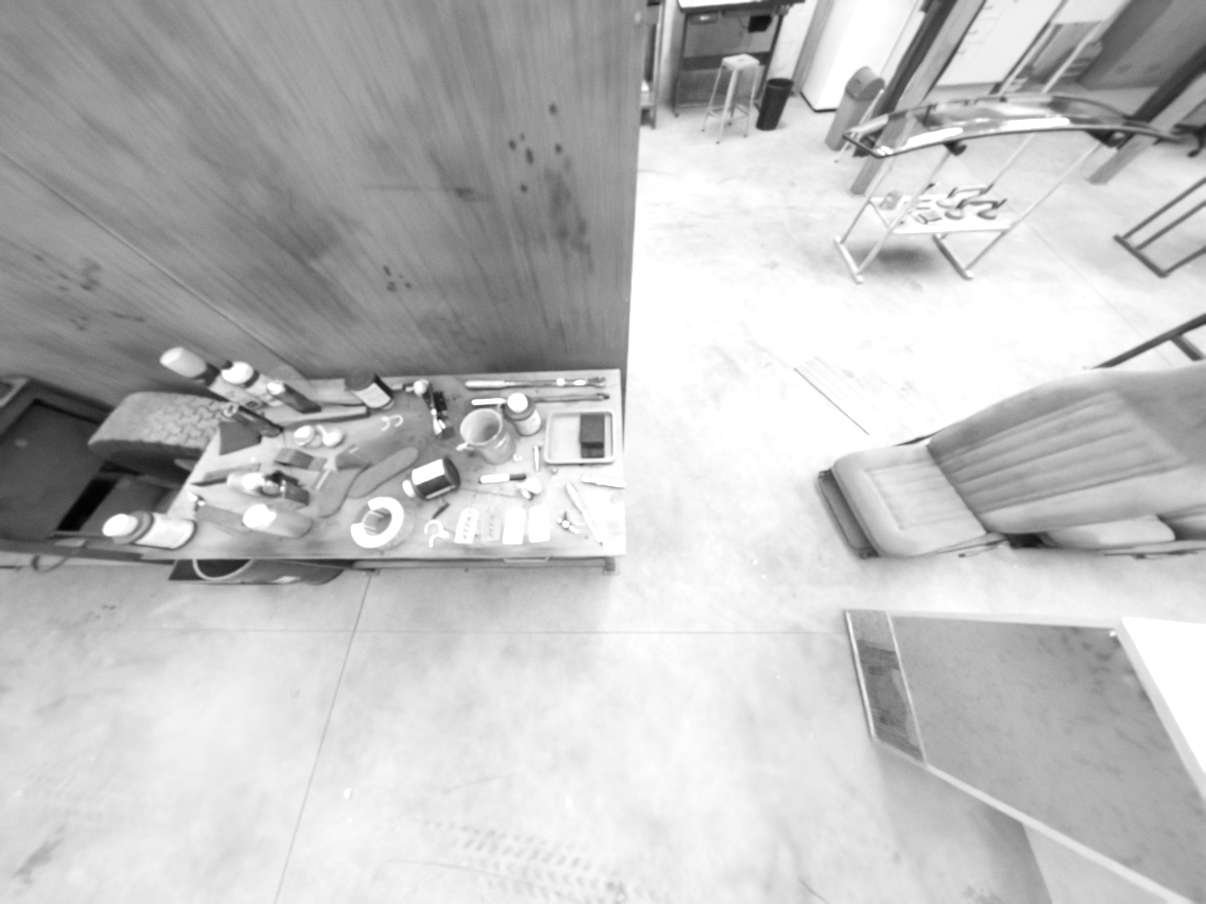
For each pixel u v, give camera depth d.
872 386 1.902
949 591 1.407
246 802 1.207
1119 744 0.613
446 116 0.508
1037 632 0.746
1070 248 2.356
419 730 1.280
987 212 2.022
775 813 1.128
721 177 3.027
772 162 3.105
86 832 1.188
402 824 1.160
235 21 0.421
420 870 1.106
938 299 2.190
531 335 0.933
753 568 1.488
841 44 3.076
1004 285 2.219
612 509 0.825
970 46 3.116
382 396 0.945
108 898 1.109
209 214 0.634
